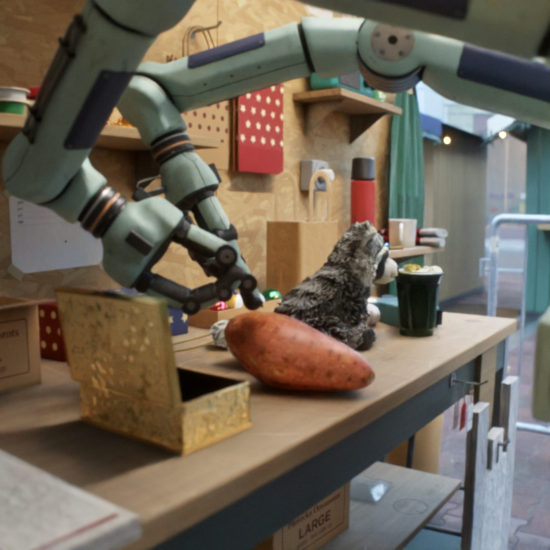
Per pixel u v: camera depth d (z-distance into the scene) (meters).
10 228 1.016
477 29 0.413
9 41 0.980
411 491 1.359
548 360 0.435
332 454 0.707
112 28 0.541
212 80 0.847
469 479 1.063
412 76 0.800
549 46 0.395
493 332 1.171
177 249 1.353
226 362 0.937
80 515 0.419
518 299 7.934
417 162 2.308
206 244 0.745
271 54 0.829
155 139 0.881
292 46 0.821
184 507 0.483
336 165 1.882
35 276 1.065
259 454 0.580
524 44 0.403
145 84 0.854
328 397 0.763
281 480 0.624
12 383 0.761
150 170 1.209
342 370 0.748
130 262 0.718
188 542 0.513
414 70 0.794
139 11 0.520
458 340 1.098
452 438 3.030
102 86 0.590
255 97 1.484
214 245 0.747
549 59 0.401
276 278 1.449
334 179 1.877
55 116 0.619
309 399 0.755
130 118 0.908
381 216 2.153
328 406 0.727
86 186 0.700
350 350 0.766
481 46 0.431
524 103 0.775
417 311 1.116
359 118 1.909
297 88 1.686
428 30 0.439
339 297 1.015
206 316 1.205
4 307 0.673
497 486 1.186
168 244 0.755
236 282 0.746
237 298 1.273
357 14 0.456
